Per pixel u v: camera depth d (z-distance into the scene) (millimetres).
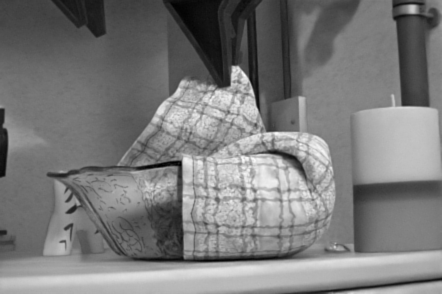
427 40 1031
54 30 1518
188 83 739
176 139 715
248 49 1310
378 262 629
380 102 1107
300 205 633
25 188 1471
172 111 715
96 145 1540
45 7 1513
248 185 629
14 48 1480
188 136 716
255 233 632
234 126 723
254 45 1308
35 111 1490
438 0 1013
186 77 744
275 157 647
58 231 899
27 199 1471
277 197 631
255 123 729
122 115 1569
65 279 516
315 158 636
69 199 913
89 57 1547
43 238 1479
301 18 1257
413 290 646
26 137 1479
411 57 980
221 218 627
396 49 1080
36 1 1506
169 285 547
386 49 1097
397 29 996
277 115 1271
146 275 542
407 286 646
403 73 986
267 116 1333
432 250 682
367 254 671
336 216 1184
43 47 1506
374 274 626
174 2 713
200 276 559
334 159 1189
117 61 1572
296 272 594
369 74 1126
